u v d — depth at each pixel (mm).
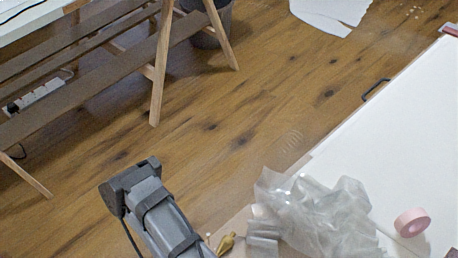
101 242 2057
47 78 2749
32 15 1686
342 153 1324
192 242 840
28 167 2336
